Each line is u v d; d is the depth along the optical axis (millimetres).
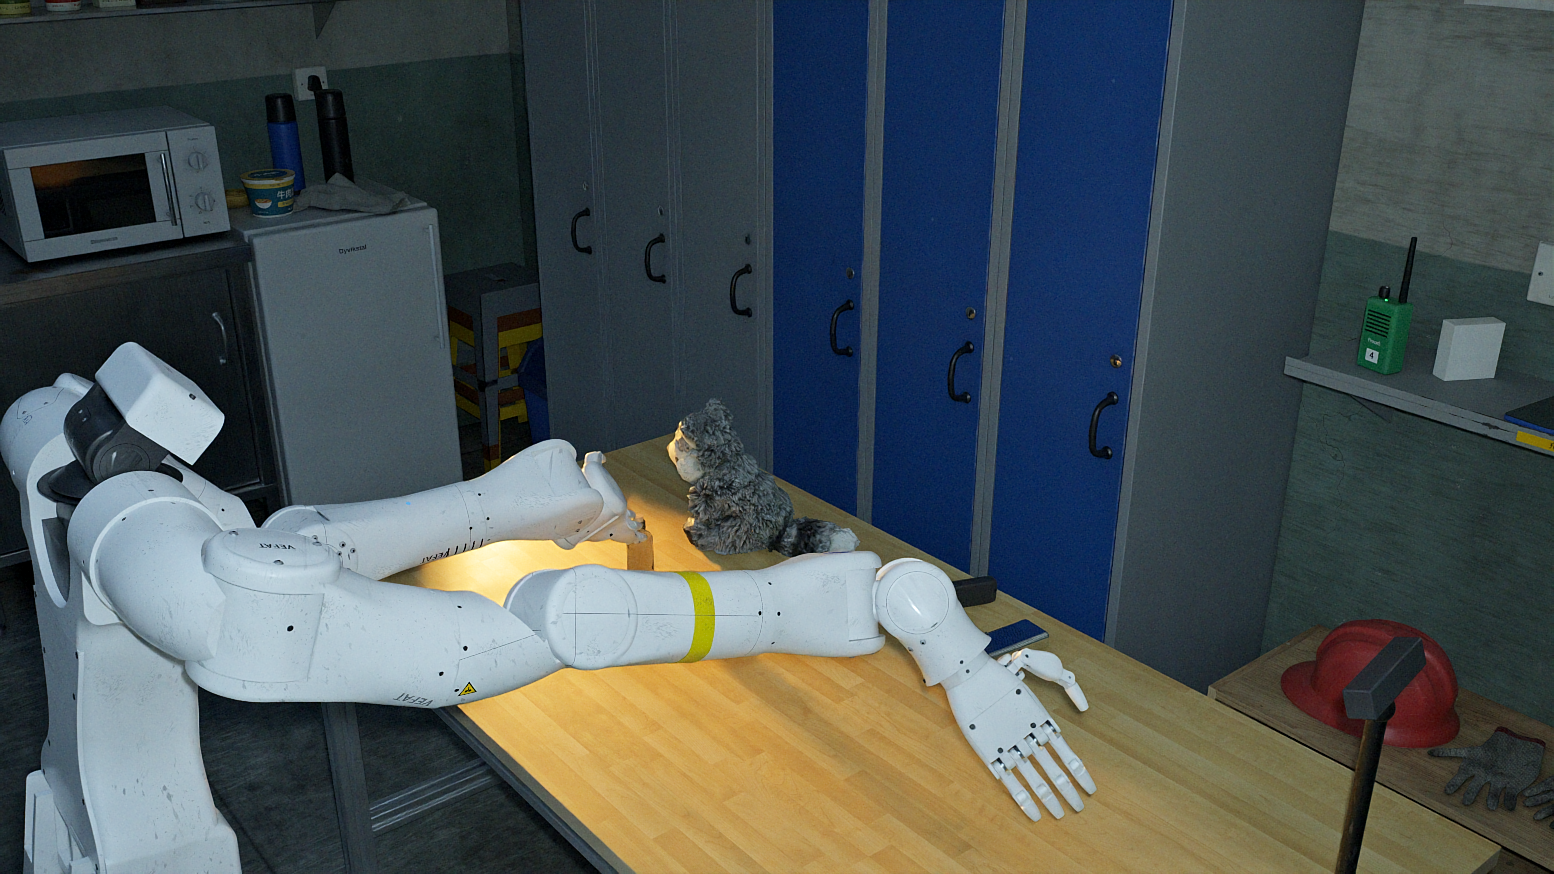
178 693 1201
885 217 2432
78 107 3532
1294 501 2458
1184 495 2254
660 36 2819
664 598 1207
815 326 2661
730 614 1248
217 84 3723
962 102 2225
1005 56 2132
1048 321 2198
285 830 2679
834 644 1321
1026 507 2340
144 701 1184
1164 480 2203
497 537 1614
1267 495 2424
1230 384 2235
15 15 3240
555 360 3517
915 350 2458
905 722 1736
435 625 1076
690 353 3024
